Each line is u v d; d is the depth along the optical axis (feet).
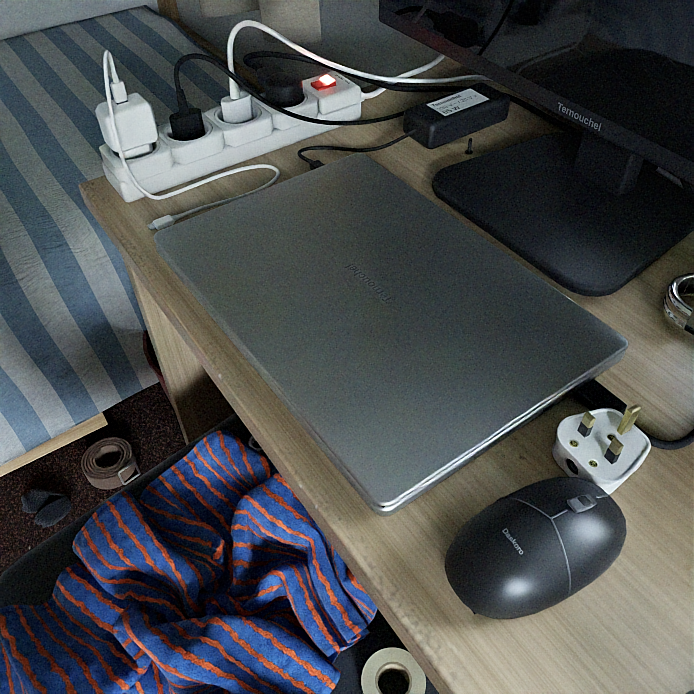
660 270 1.752
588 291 1.659
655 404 1.447
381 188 1.938
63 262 3.403
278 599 1.969
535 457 1.359
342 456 1.300
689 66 1.415
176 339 2.582
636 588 1.168
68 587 1.973
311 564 1.959
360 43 3.932
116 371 3.791
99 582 1.975
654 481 1.315
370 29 3.793
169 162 2.002
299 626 1.934
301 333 1.536
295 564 1.961
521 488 1.225
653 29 1.446
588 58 1.613
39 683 1.731
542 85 1.766
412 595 1.167
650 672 1.073
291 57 2.436
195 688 1.715
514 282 1.643
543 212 1.869
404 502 1.261
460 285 1.639
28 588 2.064
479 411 1.370
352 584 1.875
